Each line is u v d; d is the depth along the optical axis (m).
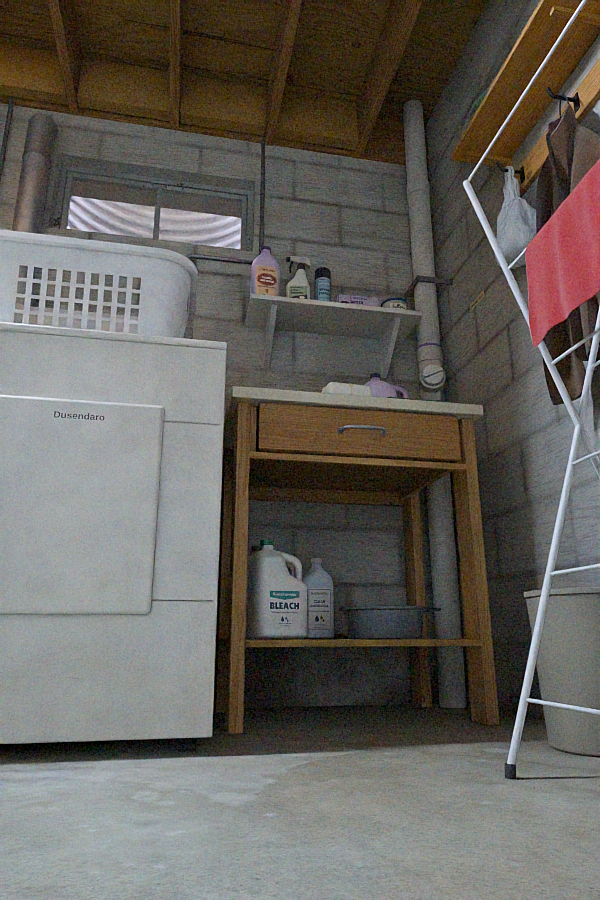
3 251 1.503
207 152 2.607
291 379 2.384
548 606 1.287
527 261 1.207
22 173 2.302
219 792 0.919
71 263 1.532
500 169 1.944
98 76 2.494
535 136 1.929
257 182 2.614
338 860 0.638
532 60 1.715
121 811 0.820
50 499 1.273
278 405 1.727
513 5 2.114
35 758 1.182
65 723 1.187
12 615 1.222
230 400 1.729
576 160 1.567
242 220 2.621
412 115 2.713
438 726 1.594
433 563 2.170
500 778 1.006
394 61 2.294
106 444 1.328
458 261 2.440
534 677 1.773
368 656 2.141
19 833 0.728
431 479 2.007
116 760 1.161
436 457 1.780
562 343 1.599
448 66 2.579
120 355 1.421
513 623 1.899
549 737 1.279
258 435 1.701
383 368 2.441
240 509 1.639
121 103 2.487
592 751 1.183
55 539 1.252
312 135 2.646
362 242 2.635
